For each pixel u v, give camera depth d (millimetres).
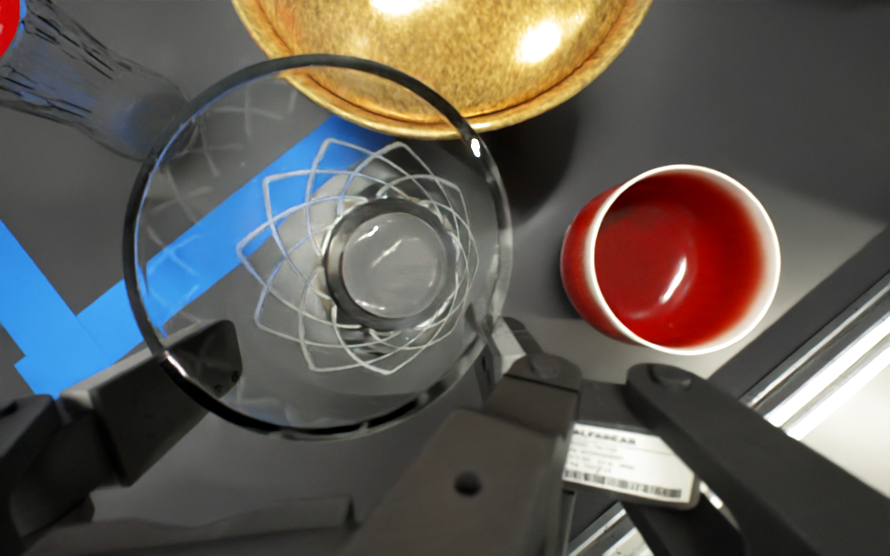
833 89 186
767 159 185
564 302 181
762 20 188
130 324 181
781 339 181
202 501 177
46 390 179
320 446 178
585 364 180
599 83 186
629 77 186
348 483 178
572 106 186
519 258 182
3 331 181
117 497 177
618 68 187
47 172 184
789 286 182
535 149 185
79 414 56
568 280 148
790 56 187
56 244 182
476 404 179
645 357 180
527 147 185
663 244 172
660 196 161
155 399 67
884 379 180
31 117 185
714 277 157
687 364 180
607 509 177
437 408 179
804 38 187
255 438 179
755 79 186
